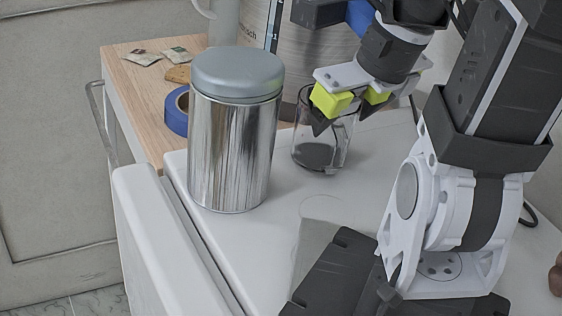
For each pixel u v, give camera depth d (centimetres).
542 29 18.8
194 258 42.4
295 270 40.9
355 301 37.9
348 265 41.0
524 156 26.2
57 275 120.4
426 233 29.6
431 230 28.9
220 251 43.1
